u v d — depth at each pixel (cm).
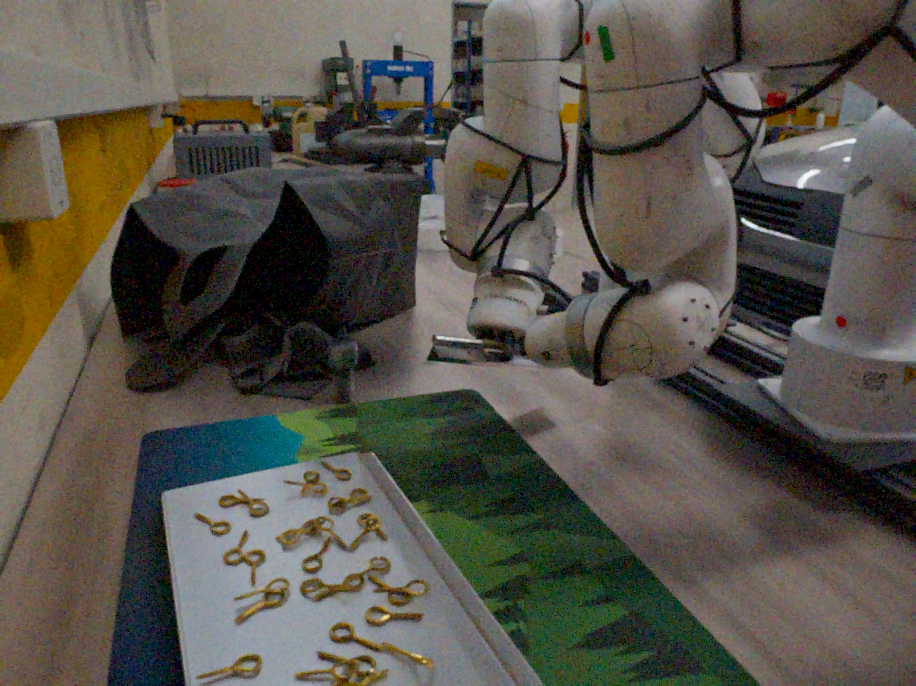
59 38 91.0
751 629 41.2
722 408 68.8
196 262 101.6
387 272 95.1
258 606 42.0
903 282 54.4
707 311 51.9
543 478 57.5
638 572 46.0
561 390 75.5
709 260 53.6
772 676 37.7
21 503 54.6
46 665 37.8
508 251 70.3
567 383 77.3
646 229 47.1
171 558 44.2
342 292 82.3
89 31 119.2
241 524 50.6
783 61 41.8
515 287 69.5
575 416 69.3
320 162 321.7
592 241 52.8
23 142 55.2
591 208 769.1
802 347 60.0
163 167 306.2
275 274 115.8
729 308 55.0
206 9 576.0
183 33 576.3
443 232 76.6
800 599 43.7
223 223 90.1
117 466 58.9
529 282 69.2
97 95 94.4
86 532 49.8
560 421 68.2
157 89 247.4
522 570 46.2
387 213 90.6
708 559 47.6
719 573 46.2
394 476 57.6
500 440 63.8
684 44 43.0
